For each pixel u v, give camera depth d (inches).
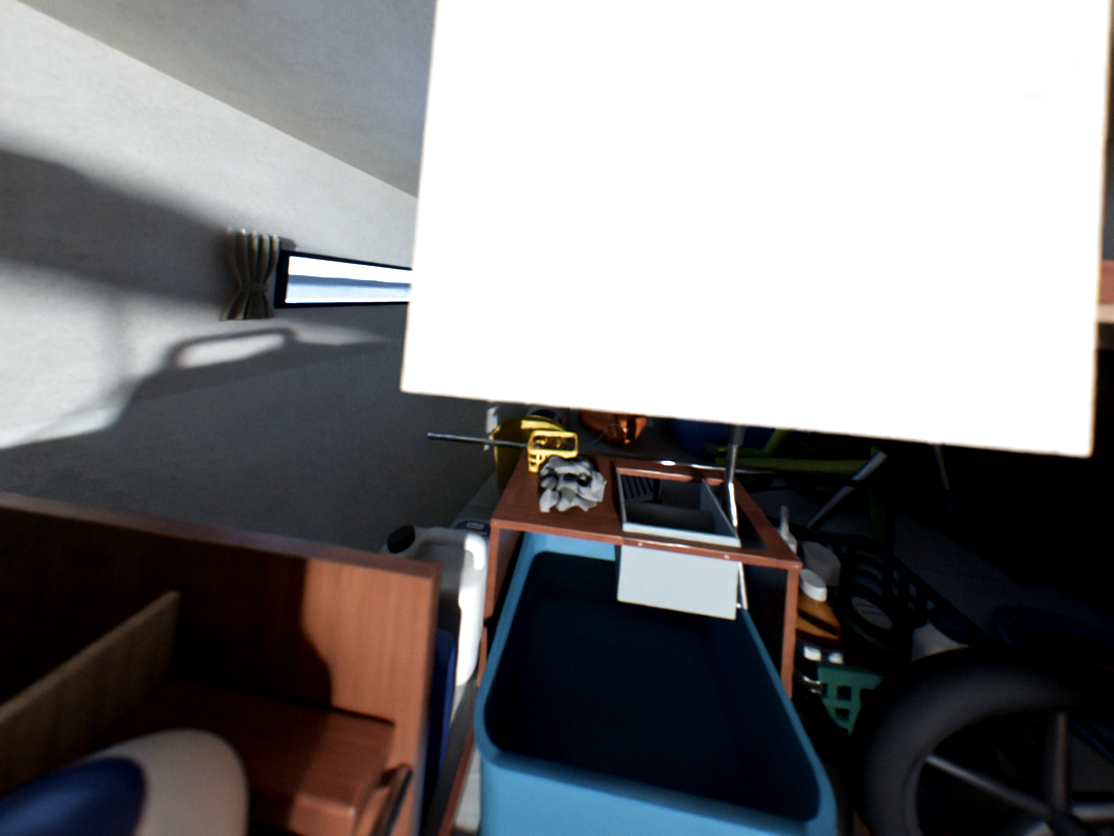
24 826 4.99
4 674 10.75
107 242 16.34
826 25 8.03
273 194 24.11
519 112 8.92
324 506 24.20
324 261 28.23
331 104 20.57
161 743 6.79
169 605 9.67
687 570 16.84
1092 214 7.23
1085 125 7.30
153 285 17.97
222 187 21.04
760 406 7.94
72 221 15.30
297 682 9.47
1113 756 17.03
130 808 5.55
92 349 15.90
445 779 15.46
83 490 15.03
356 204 31.64
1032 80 7.45
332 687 9.34
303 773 7.98
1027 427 7.29
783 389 7.88
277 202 24.39
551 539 25.00
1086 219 7.24
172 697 9.29
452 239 9.04
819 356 7.81
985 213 7.48
